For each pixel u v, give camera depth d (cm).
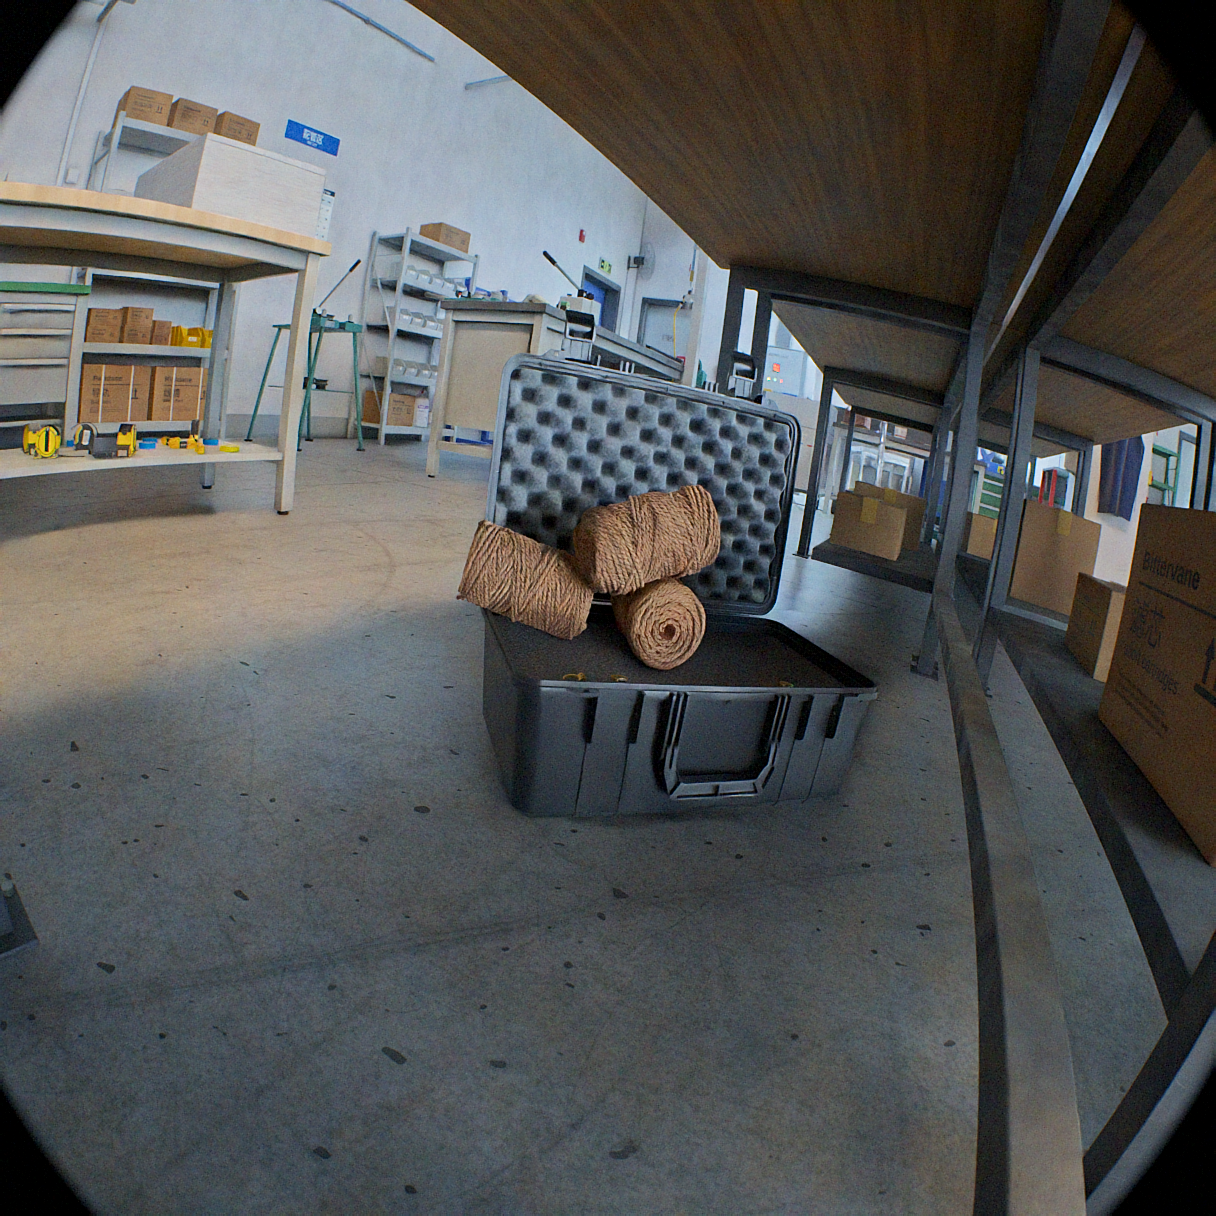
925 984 51.8
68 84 219.0
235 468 286.3
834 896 65.1
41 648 76.6
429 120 515.7
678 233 917.7
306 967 44.0
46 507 157.0
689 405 98.2
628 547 77.2
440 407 344.7
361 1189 28.1
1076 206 66.0
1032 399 130.9
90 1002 31.6
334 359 503.7
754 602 109.8
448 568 171.2
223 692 82.4
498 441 89.7
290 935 46.6
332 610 124.0
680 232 916.1
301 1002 40.6
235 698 81.8
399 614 129.5
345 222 471.4
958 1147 33.7
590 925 56.9
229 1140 27.7
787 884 66.7
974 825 43.7
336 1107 33.2
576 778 71.5
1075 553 158.0
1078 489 250.2
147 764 61.4
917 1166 32.8
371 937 49.4
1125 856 38.2
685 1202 31.3
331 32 386.3
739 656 93.7
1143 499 351.5
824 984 52.1
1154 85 33.6
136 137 267.3
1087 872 70.0
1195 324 76.7
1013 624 124.7
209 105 321.9
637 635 79.8
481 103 567.7
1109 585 95.9
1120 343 108.3
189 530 161.7
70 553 121.6
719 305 906.0
